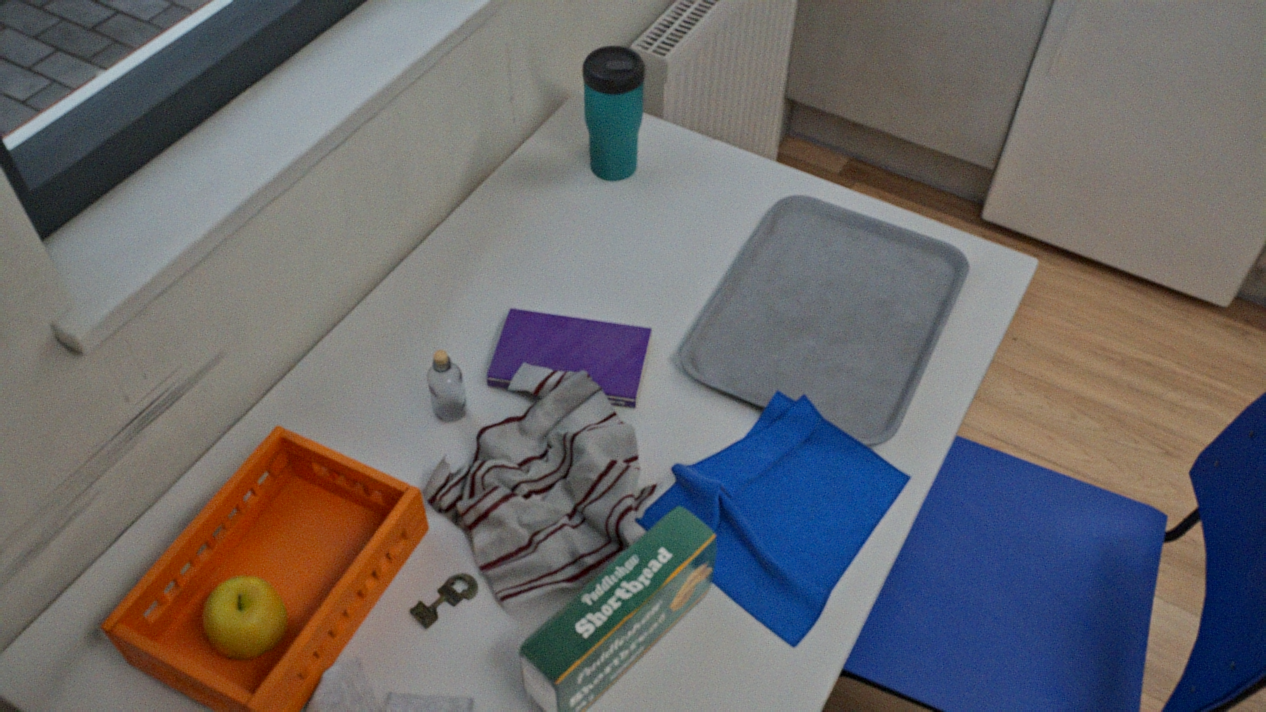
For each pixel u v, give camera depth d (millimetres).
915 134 2507
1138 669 1378
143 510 1220
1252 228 2198
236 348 1249
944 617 1423
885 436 1247
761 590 1139
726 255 1457
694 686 1072
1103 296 2430
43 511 1088
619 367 1302
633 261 1448
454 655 1090
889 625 1409
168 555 1061
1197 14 1979
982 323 1385
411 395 1299
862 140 2676
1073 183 2337
